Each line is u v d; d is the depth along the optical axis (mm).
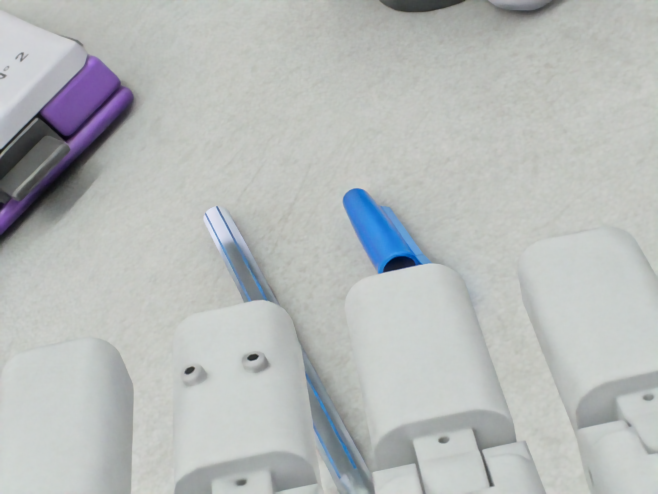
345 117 394
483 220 325
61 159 448
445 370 137
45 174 446
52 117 462
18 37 483
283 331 151
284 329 151
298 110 413
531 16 373
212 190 410
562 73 347
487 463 125
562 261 149
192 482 133
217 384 143
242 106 436
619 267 146
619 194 303
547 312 144
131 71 506
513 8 374
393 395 136
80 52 462
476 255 318
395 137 372
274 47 451
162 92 478
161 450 337
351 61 415
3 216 463
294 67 433
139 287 396
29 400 147
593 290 143
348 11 438
